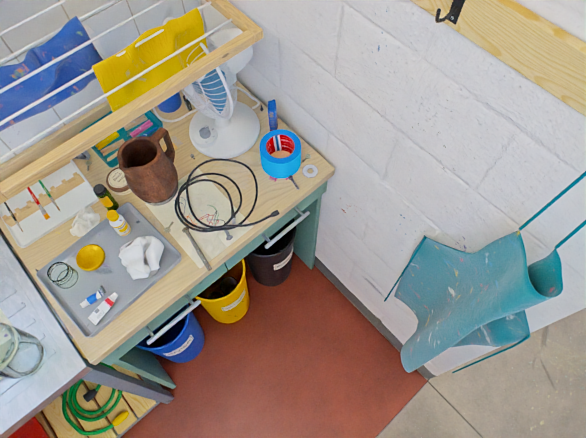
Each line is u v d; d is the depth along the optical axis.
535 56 0.598
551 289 0.757
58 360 1.064
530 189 0.780
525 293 0.745
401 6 0.751
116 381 1.270
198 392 1.862
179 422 1.813
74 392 1.705
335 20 0.908
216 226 1.190
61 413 1.685
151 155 1.203
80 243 1.171
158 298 1.119
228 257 1.188
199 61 0.851
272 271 1.856
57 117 1.259
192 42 0.886
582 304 0.864
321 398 1.847
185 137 1.339
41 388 1.027
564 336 1.948
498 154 0.790
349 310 2.009
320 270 2.092
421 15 0.731
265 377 1.886
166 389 1.869
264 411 1.827
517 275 0.767
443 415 1.814
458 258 1.033
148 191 1.148
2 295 1.136
